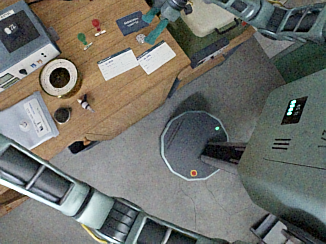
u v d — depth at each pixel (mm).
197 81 1519
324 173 168
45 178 257
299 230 166
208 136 1235
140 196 1398
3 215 1115
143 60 569
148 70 570
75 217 286
